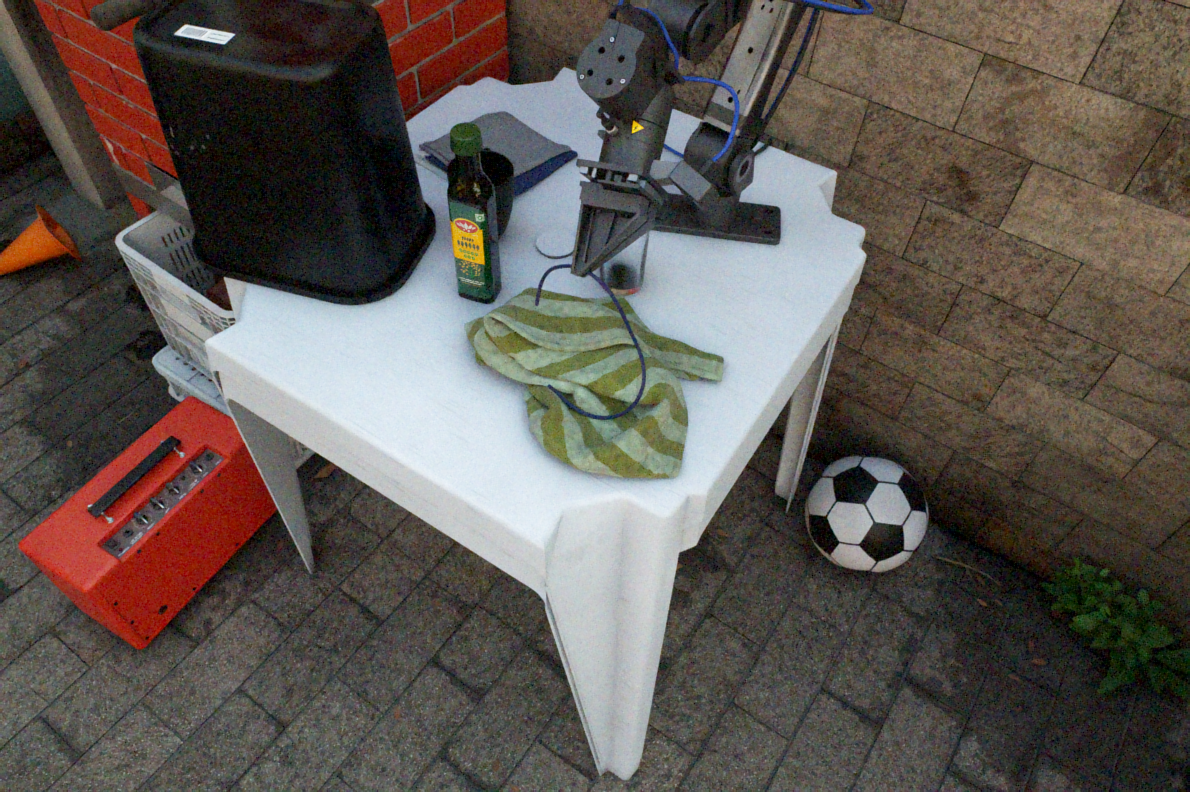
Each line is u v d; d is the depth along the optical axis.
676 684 1.547
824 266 1.142
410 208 1.081
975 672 1.581
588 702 1.188
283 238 1.019
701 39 0.867
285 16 0.930
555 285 1.100
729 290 1.106
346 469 1.027
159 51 0.873
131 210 2.321
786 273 1.130
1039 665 1.593
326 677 1.532
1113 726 1.526
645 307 1.081
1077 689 1.567
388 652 1.565
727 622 1.626
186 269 1.800
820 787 1.443
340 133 0.907
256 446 1.240
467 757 1.454
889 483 1.564
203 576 1.601
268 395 1.012
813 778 1.452
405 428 0.947
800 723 1.513
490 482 0.906
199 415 1.568
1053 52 1.092
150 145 1.500
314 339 1.027
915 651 1.605
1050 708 1.546
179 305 1.632
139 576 1.444
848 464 1.618
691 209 1.175
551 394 0.937
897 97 1.254
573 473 0.917
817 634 1.617
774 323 1.071
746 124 1.044
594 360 0.970
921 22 1.165
